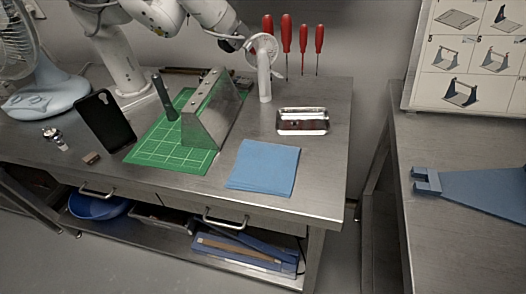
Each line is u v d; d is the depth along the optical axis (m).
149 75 0.965
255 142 0.635
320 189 0.547
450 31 0.615
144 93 0.876
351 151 1.141
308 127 0.684
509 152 0.561
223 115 0.752
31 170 1.583
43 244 1.439
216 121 0.736
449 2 0.602
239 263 1.017
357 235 1.280
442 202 0.496
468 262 0.418
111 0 0.641
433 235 0.454
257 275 1.009
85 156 0.706
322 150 0.625
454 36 0.615
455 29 0.611
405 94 0.675
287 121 0.711
